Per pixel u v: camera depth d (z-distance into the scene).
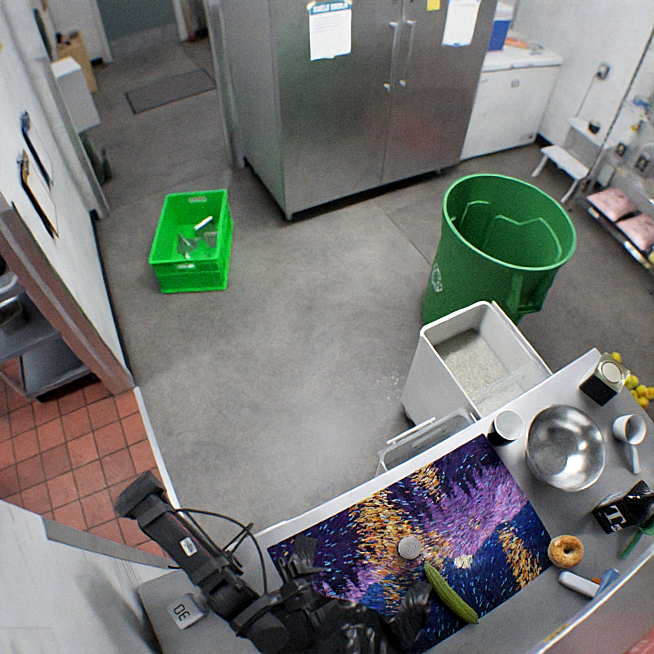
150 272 2.648
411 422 2.124
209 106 3.758
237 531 1.846
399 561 0.980
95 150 2.989
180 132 3.519
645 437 1.126
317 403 2.182
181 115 3.685
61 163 2.291
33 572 0.579
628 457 1.096
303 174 2.481
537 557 0.967
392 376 2.260
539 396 1.210
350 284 2.583
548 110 3.197
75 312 1.630
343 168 2.580
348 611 0.911
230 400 2.190
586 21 2.445
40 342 1.786
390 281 2.596
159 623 0.893
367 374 2.268
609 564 0.940
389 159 2.684
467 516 1.034
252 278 2.610
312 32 1.783
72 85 3.239
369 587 0.948
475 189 2.017
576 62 2.716
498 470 1.096
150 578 1.105
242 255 2.711
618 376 1.134
